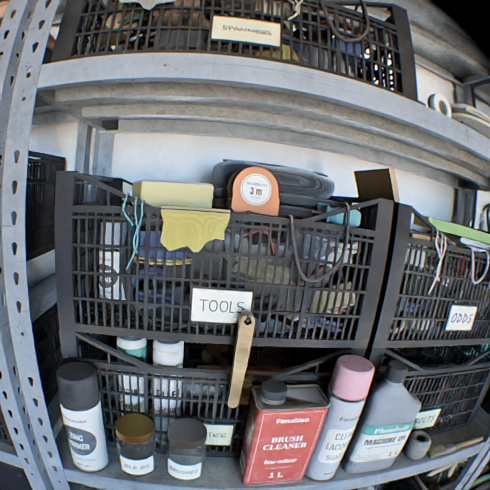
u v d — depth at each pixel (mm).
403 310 470
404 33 284
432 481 803
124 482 461
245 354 453
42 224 572
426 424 547
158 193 439
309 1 280
